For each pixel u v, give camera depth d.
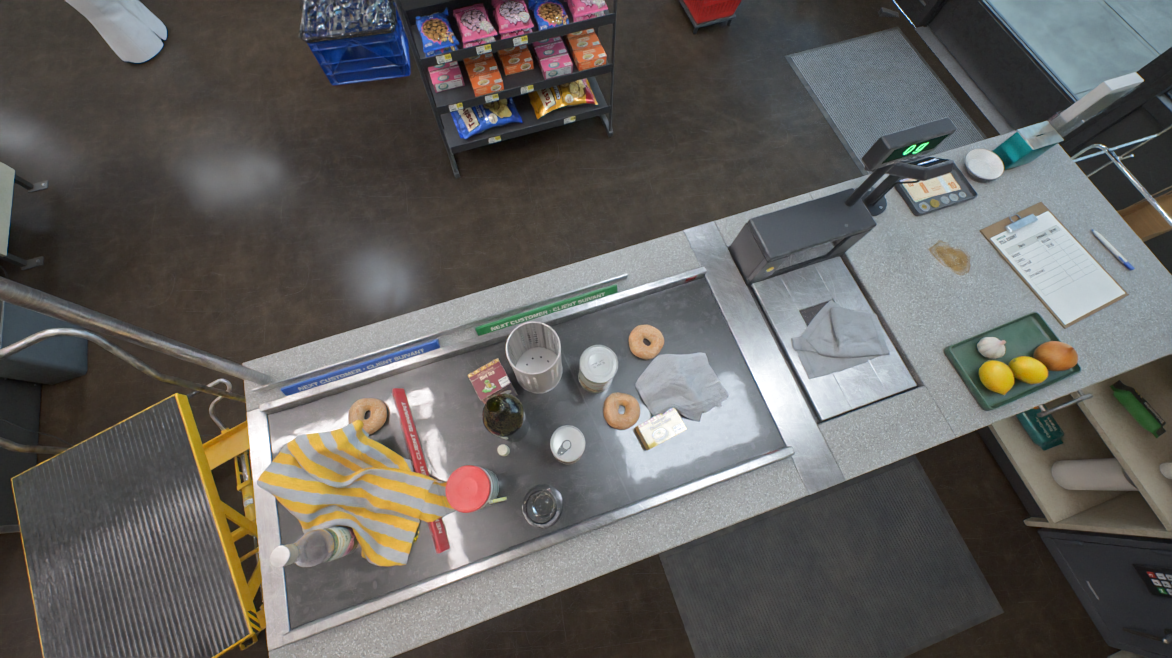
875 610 1.650
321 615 0.894
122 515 1.159
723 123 2.416
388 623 0.890
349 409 1.031
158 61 2.533
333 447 0.862
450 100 1.982
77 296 2.049
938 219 1.214
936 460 1.836
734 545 1.719
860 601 1.659
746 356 1.081
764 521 1.748
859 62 2.564
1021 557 1.718
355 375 1.027
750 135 2.390
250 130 2.375
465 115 2.117
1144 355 1.089
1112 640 1.603
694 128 2.403
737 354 1.082
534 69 2.047
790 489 0.980
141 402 1.890
